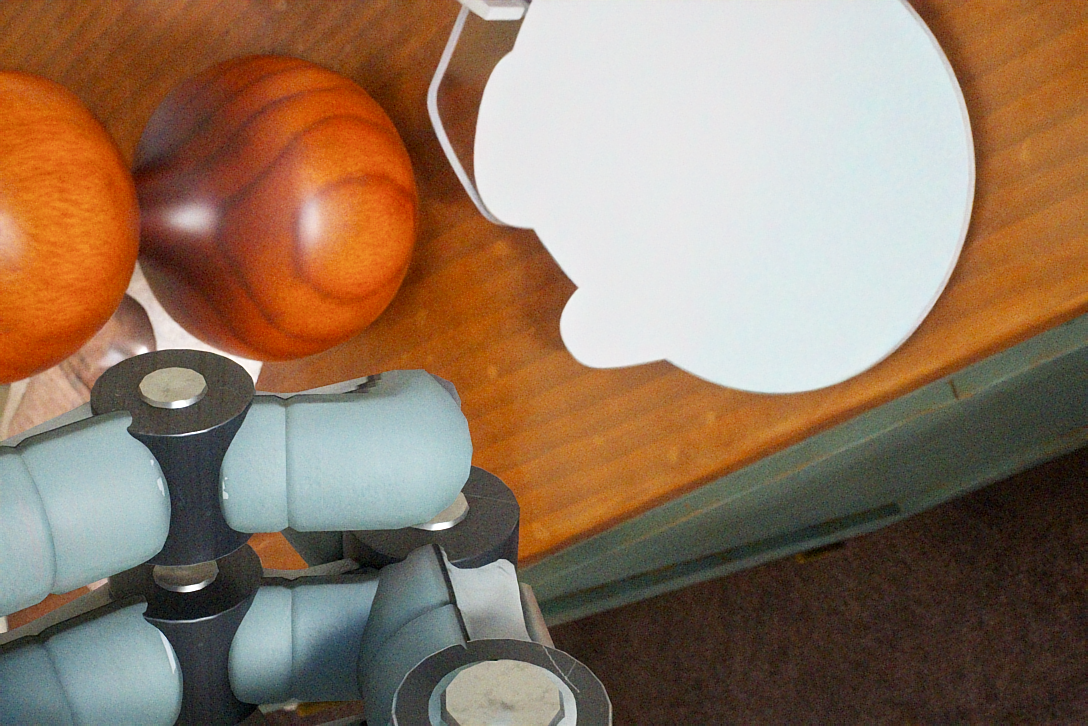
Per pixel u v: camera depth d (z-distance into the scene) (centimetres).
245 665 17.2
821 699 141.3
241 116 45.6
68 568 15.6
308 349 47.5
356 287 46.3
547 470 46.9
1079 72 37.1
